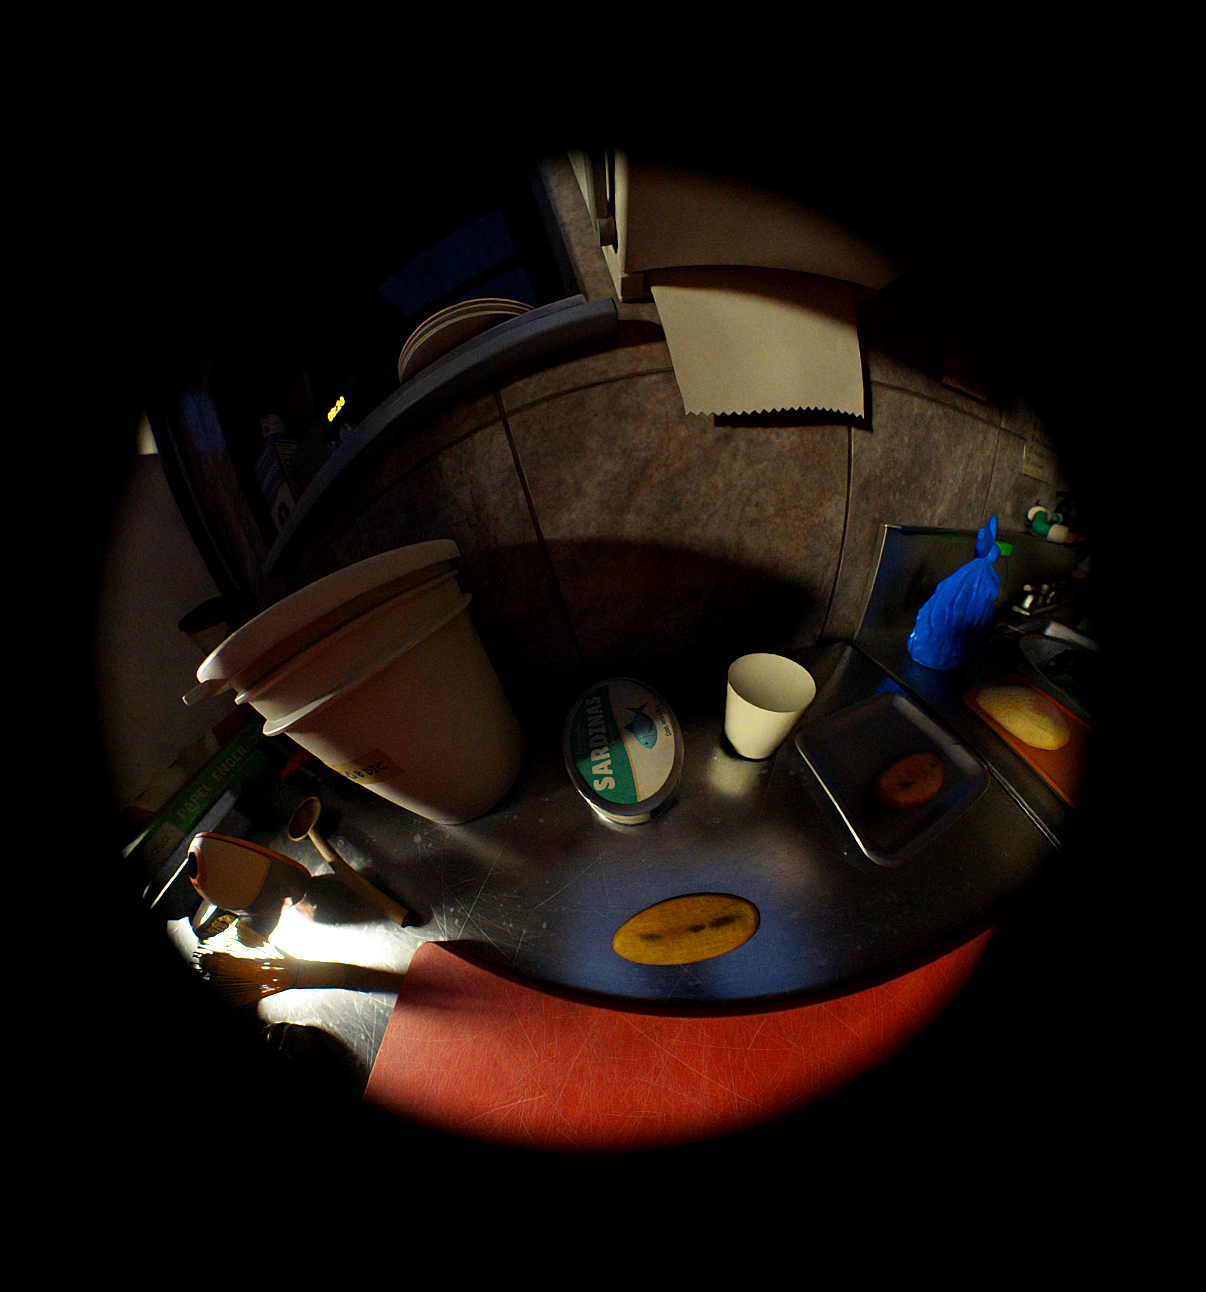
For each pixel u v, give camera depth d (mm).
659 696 211
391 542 219
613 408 141
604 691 240
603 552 220
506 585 248
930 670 135
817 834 95
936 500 103
